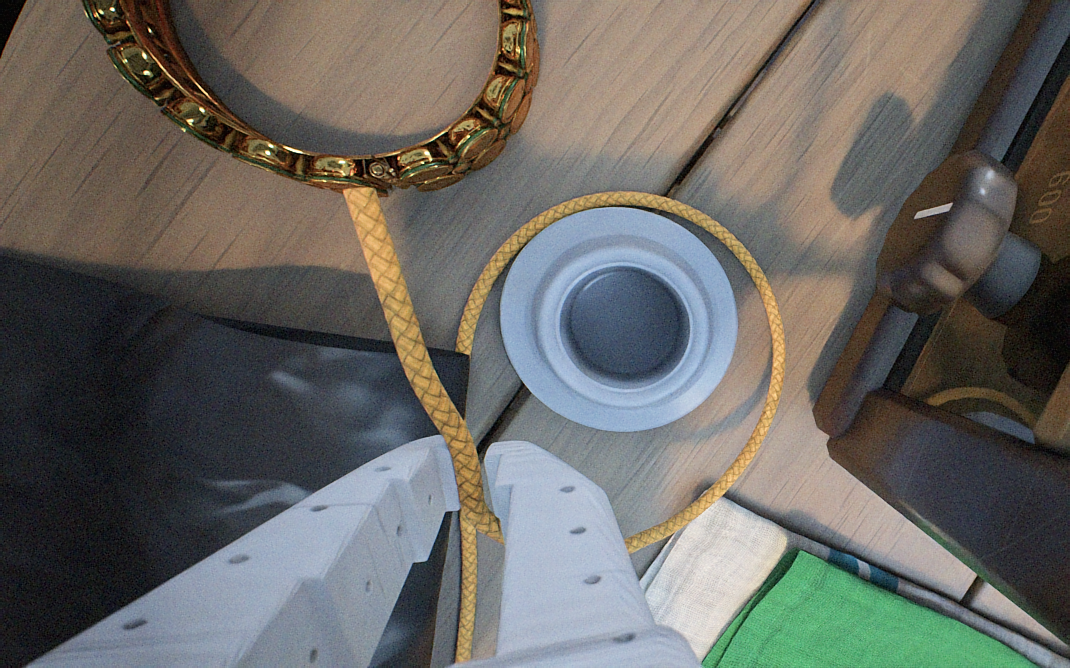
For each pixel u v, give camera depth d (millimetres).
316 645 68
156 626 58
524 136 152
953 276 115
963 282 116
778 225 176
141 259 132
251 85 133
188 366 117
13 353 124
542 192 155
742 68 166
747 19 164
